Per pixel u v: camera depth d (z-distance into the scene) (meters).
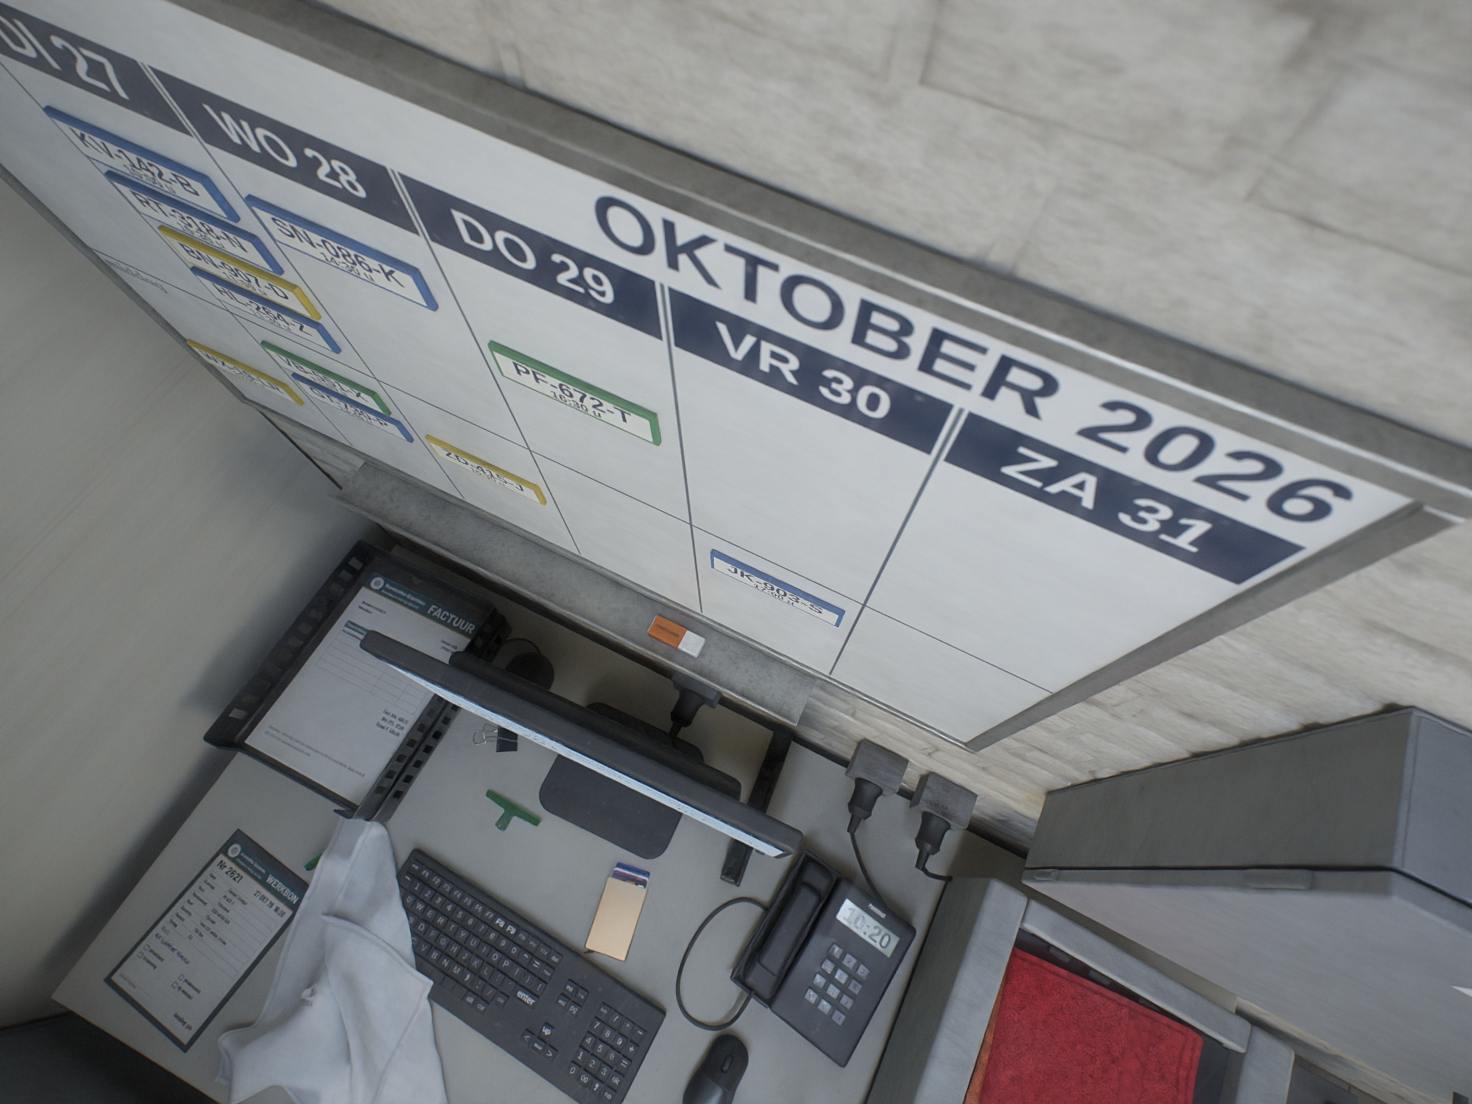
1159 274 0.272
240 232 0.542
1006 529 0.426
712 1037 1.113
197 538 1.057
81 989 1.113
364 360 0.660
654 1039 1.109
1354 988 0.567
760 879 1.195
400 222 0.441
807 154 0.295
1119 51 0.220
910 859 1.215
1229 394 0.281
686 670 0.844
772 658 0.866
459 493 0.895
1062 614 0.481
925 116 0.263
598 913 1.162
